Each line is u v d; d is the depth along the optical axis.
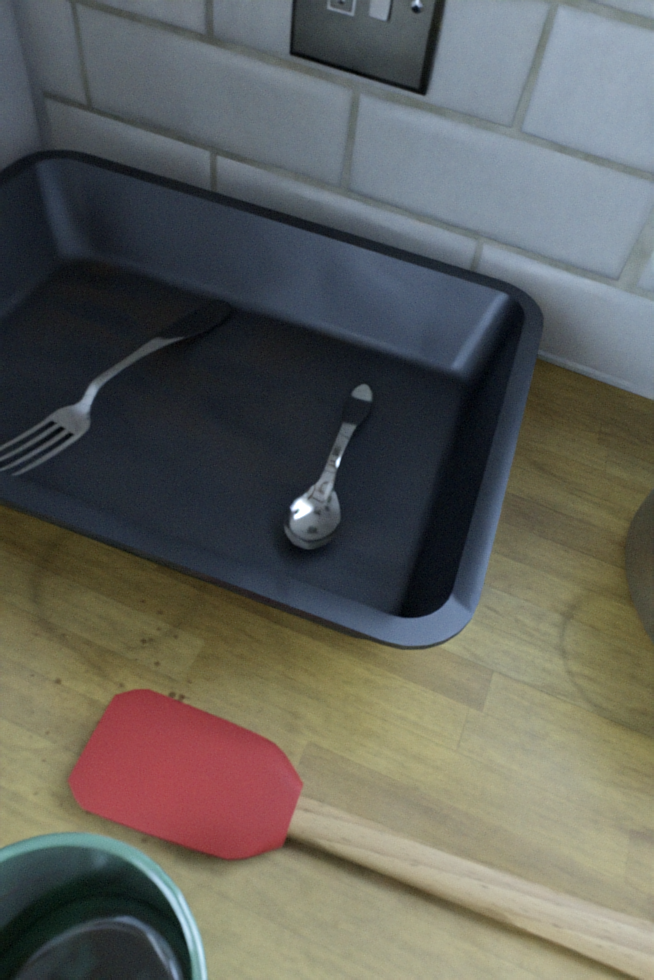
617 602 0.374
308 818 0.279
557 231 0.428
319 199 0.475
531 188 0.416
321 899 0.270
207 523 0.370
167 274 0.490
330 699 0.320
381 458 0.415
